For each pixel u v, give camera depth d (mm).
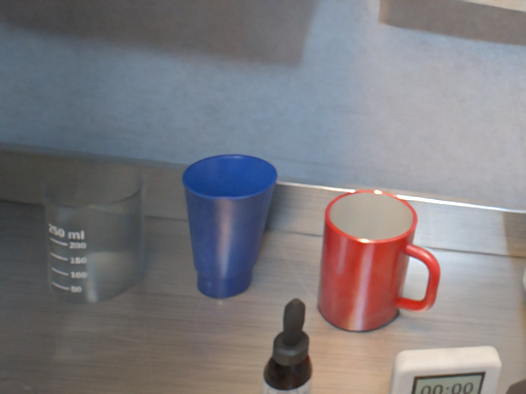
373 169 621
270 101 588
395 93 596
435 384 385
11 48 551
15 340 417
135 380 404
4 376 389
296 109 593
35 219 546
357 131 606
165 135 591
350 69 584
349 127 604
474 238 617
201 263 477
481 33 583
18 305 447
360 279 464
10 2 538
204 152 600
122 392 393
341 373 441
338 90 590
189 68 571
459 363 387
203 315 471
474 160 628
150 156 597
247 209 462
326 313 485
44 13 543
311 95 590
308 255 568
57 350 415
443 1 569
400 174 626
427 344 485
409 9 569
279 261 552
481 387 398
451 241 616
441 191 636
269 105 589
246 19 560
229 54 570
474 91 602
